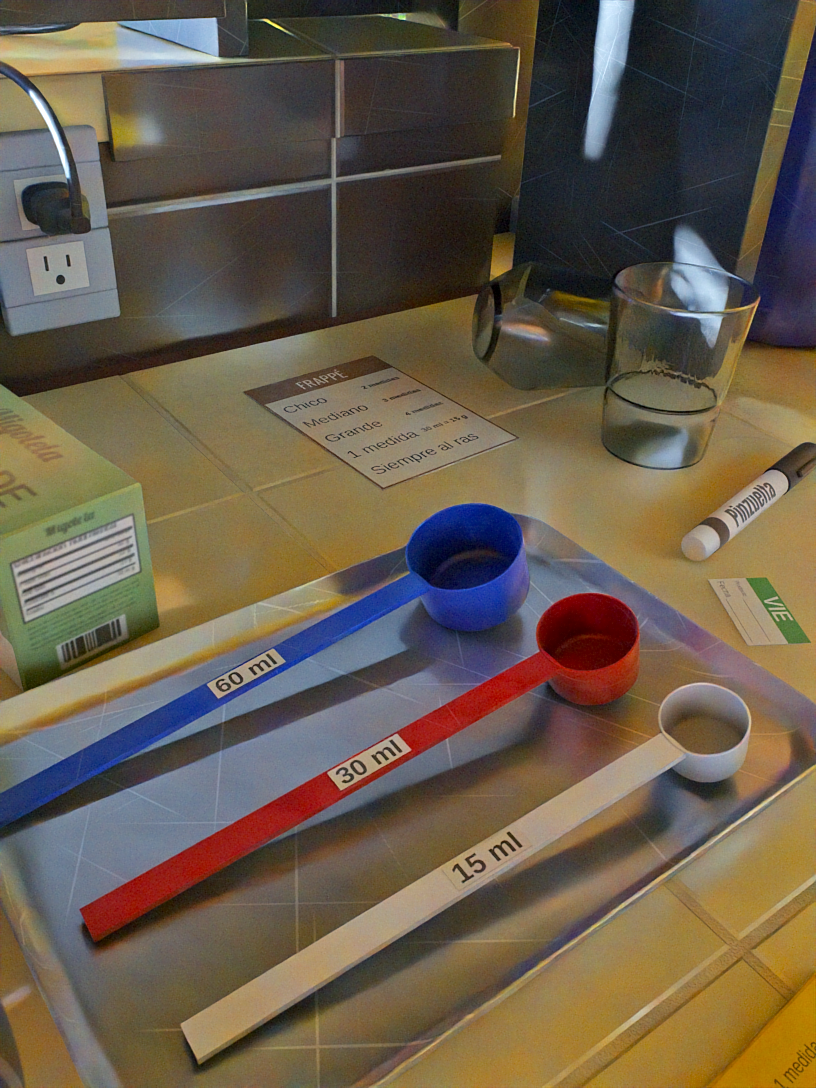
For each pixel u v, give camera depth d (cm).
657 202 65.4
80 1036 27.9
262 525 50.8
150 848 33.7
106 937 30.8
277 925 31.4
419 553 44.7
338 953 29.7
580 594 40.7
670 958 31.3
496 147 76.1
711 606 46.6
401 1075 27.9
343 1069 27.7
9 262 57.5
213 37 60.7
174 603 45.2
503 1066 28.2
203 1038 27.8
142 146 59.3
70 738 37.7
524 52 85.1
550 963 29.9
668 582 48.1
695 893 33.3
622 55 64.1
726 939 32.0
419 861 33.7
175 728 36.6
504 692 37.5
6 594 37.1
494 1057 28.4
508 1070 28.1
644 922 32.3
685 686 37.5
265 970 30.1
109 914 30.9
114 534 39.5
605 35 64.7
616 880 33.4
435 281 78.9
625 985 30.4
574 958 31.1
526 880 33.2
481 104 72.3
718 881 33.7
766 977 31.0
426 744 35.7
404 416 61.3
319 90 64.3
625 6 62.8
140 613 42.4
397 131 70.2
